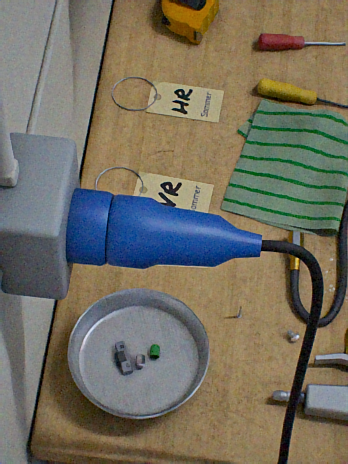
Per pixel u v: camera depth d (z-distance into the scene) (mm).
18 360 994
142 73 1345
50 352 1148
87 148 1286
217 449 1098
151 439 1102
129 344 1138
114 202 828
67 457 1105
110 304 1148
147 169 1272
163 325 1151
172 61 1356
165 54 1362
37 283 843
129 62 1354
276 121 1292
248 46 1372
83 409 1116
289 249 835
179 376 1121
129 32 1379
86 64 1234
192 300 1185
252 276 1202
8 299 908
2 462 969
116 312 1157
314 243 1226
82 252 825
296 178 1258
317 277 858
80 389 1085
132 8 1400
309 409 1102
